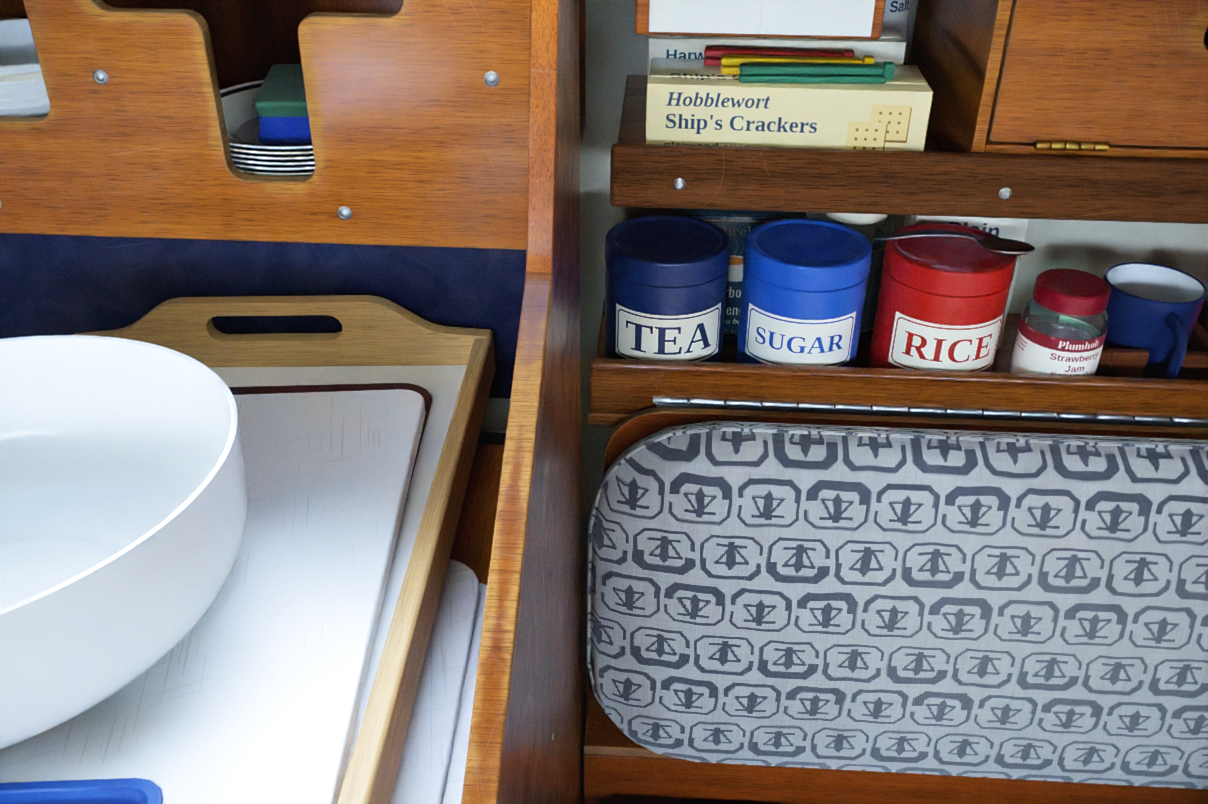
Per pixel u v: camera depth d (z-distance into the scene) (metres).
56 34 0.752
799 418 0.921
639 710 0.979
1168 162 0.767
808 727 0.970
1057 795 1.053
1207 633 0.898
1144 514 0.865
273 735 0.502
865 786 1.063
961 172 0.779
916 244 0.932
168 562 0.483
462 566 0.684
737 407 0.936
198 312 0.840
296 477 0.691
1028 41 0.743
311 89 0.761
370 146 0.780
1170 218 0.787
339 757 0.490
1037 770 0.983
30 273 0.861
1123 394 0.909
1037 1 0.730
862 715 0.959
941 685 0.937
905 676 0.934
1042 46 0.744
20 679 0.442
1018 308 1.119
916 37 0.972
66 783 0.479
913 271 0.897
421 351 0.850
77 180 0.807
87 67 0.763
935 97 0.895
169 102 0.772
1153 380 0.907
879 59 0.846
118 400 0.655
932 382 0.914
